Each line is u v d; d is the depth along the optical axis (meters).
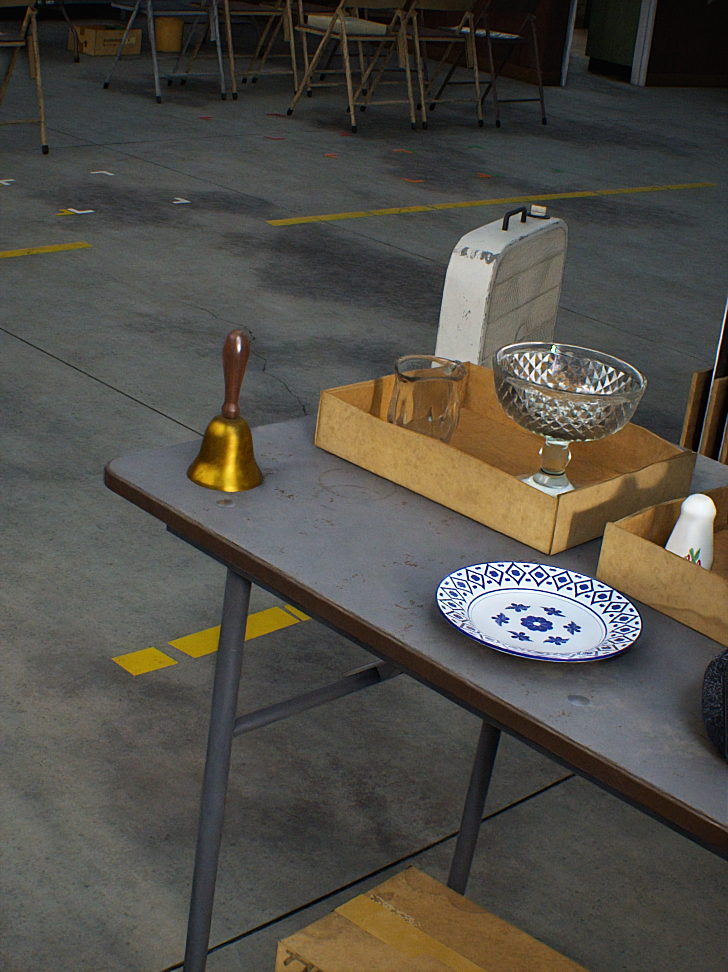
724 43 11.515
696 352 4.749
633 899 2.162
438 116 8.405
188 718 2.486
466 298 3.379
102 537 3.064
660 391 4.341
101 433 3.568
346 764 2.416
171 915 2.019
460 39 8.119
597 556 1.422
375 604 1.283
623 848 2.279
